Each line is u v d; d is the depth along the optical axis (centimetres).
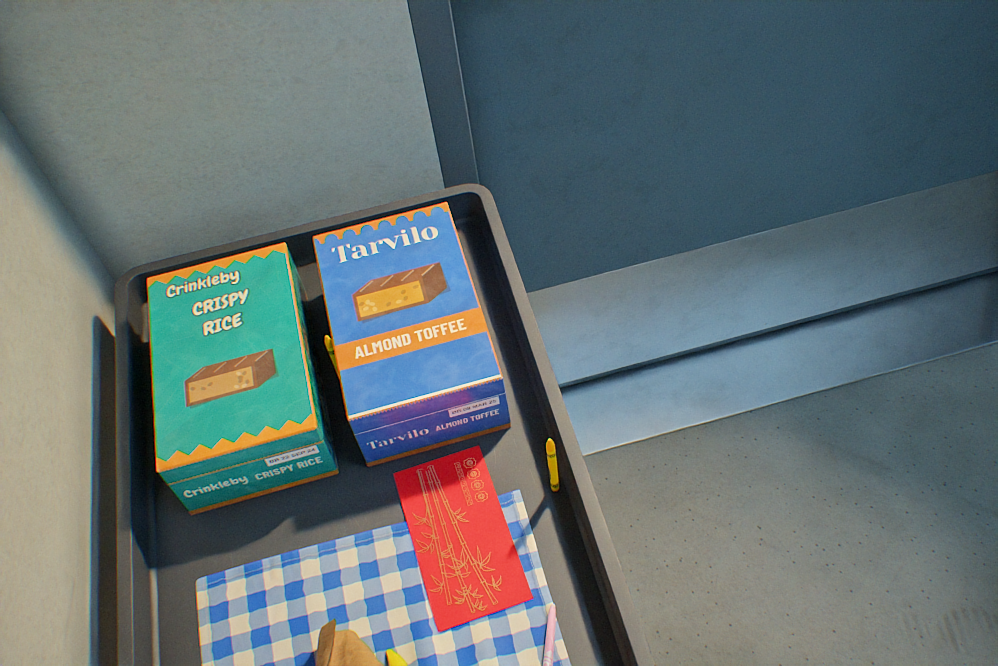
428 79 111.6
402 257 102.2
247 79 105.6
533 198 150.1
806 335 196.4
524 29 125.8
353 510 95.3
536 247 159.1
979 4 142.5
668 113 143.6
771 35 137.1
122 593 87.4
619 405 190.6
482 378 92.2
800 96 147.7
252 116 109.5
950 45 147.5
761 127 150.8
